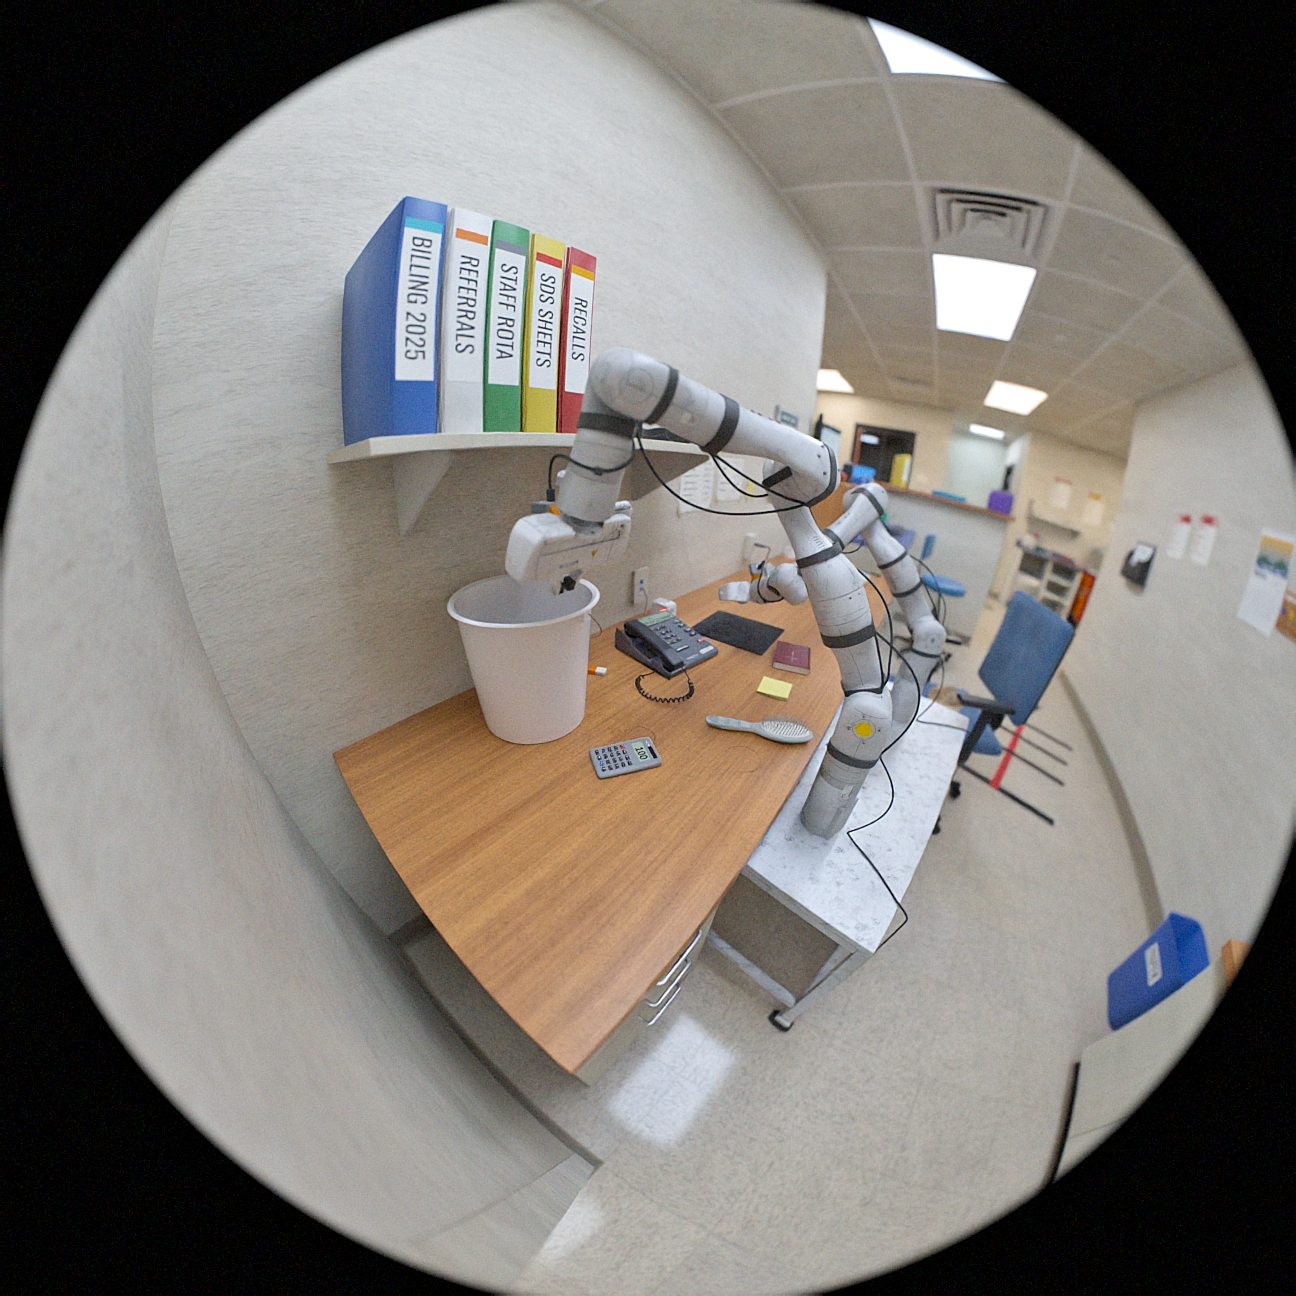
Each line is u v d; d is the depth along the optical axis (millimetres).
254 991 126
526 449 785
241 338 290
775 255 1226
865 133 581
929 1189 281
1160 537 1356
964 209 804
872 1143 449
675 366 1048
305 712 569
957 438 5735
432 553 701
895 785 862
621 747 723
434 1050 394
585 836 557
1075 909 904
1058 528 3923
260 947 174
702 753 742
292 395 394
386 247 266
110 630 128
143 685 167
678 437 844
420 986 723
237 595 426
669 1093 628
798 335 1619
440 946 909
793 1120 546
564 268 451
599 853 532
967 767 1716
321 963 273
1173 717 1041
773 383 1567
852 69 312
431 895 432
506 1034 723
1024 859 1175
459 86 242
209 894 147
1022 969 777
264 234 225
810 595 610
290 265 286
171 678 234
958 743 1004
